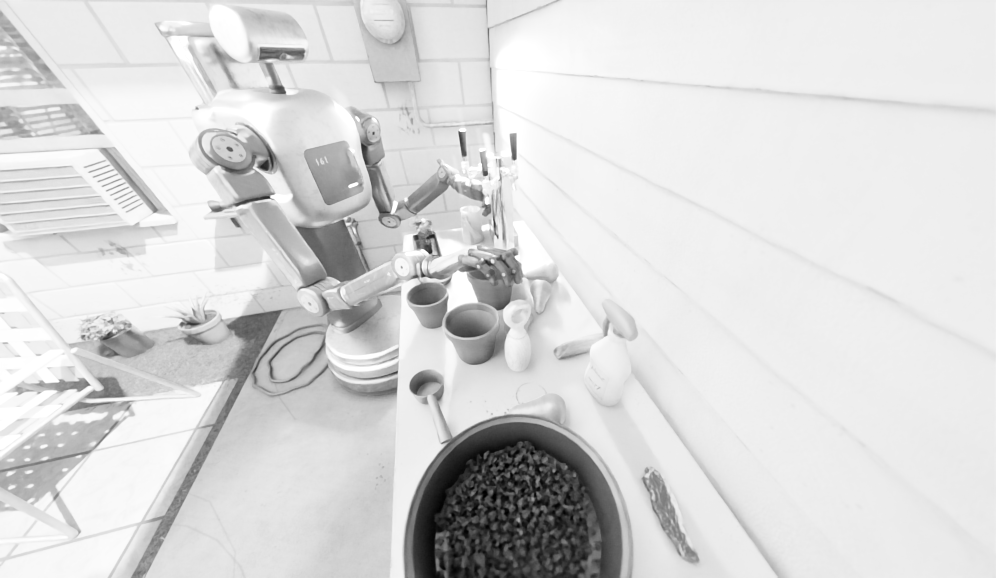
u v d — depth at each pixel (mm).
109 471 1315
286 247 900
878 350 303
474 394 684
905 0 245
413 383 670
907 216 266
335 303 944
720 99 414
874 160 281
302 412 1524
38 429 1071
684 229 518
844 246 311
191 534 1134
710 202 453
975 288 238
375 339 1529
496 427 500
